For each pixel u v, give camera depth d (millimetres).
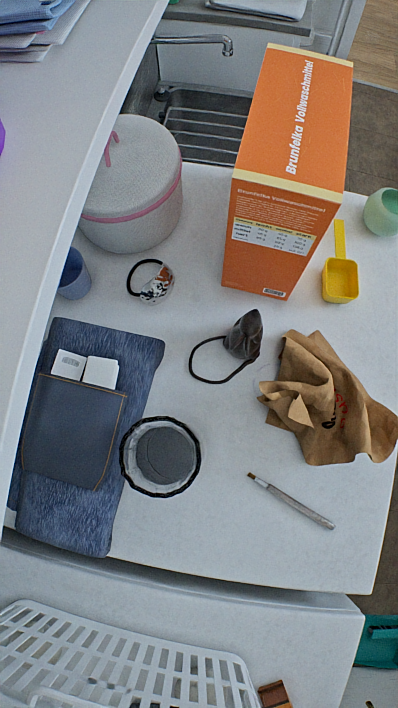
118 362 501
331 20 1512
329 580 473
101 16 231
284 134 332
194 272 570
